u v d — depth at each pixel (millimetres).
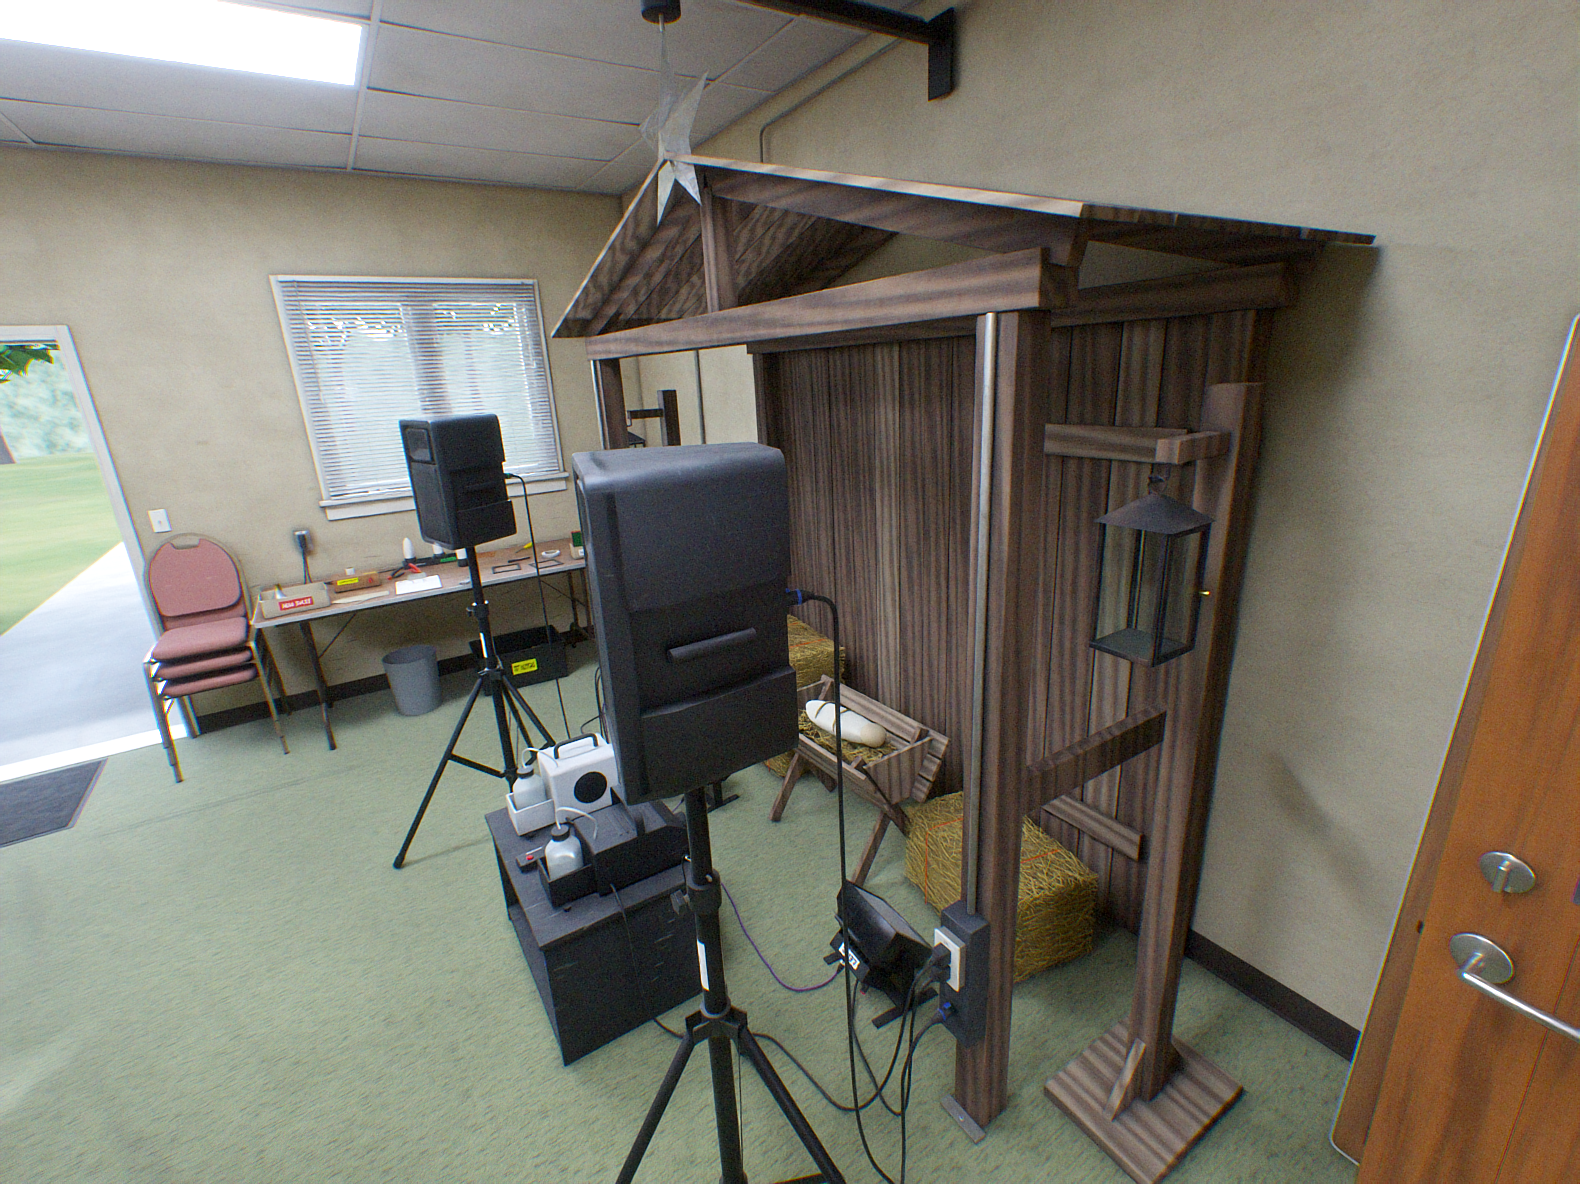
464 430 2504
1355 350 1541
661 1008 2078
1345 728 1703
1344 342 1555
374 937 2436
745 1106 1811
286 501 3967
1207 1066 1811
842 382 2932
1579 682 842
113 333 3446
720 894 1209
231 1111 1869
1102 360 1958
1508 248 1320
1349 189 1496
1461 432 1425
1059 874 2132
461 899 2594
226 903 2639
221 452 3767
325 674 4261
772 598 1034
